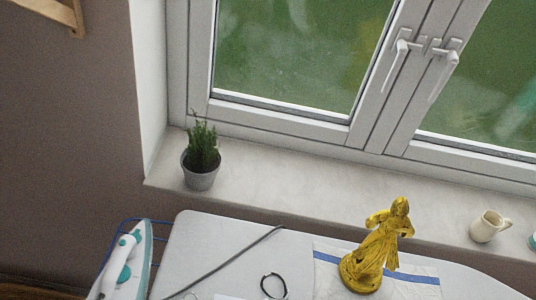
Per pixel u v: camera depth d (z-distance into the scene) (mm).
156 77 1002
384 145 1167
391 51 952
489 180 1212
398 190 1185
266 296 933
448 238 1096
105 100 908
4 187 1201
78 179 1127
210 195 1072
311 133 1176
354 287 967
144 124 980
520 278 1193
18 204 1257
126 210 1205
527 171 1173
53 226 1324
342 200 1128
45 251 1454
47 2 647
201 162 1008
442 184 1229
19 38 819
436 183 1228
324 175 1180
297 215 1075
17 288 1480
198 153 1014
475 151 1177
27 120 986
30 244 1431
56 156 1069
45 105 942
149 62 922
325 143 1195
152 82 976
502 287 1044
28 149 1063
